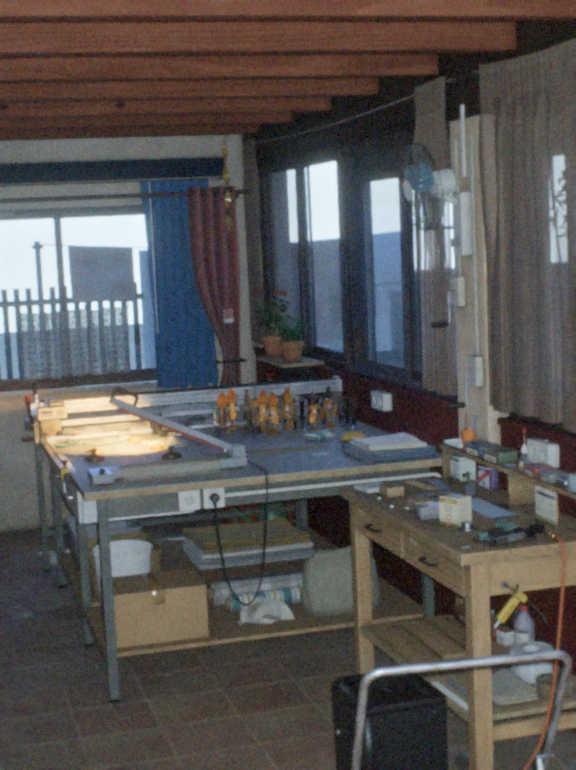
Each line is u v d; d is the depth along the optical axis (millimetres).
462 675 4598
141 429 6469
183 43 4365
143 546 5867
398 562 6366
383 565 6582
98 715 5087
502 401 4924
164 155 8455
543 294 4539
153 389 8591
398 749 4134
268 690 5283
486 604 4098
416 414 5984
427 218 5078
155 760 4627
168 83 5803
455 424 5554
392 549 4750
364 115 6290
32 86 5644
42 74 4949
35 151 8228
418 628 5100
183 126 8005
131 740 4818
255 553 6548
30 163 8036
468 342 5234
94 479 5127
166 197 8308
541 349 4587
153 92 5789
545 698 4331
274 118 7418
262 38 4436
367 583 5203
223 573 6410
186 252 8375
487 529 4236
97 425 6436
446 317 5405
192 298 8413
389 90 5944
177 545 7032
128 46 4316
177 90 5818
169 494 5201
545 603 4856
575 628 4640
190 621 5388
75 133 7831
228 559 6584
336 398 6897
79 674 5579
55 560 7595
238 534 6700
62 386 8463
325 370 7235
